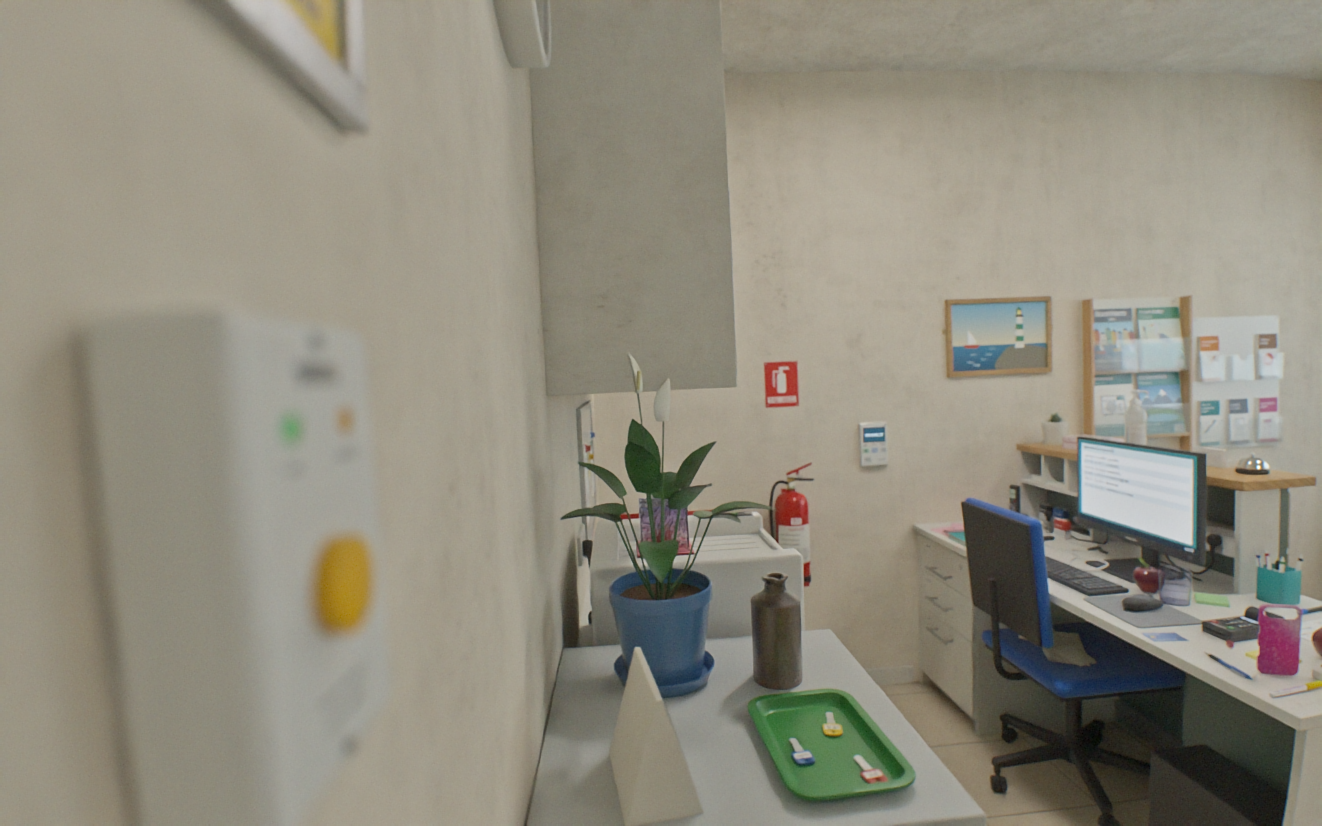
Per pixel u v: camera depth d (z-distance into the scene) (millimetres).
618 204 1024
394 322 340
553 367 1032
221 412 138
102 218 145
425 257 402
